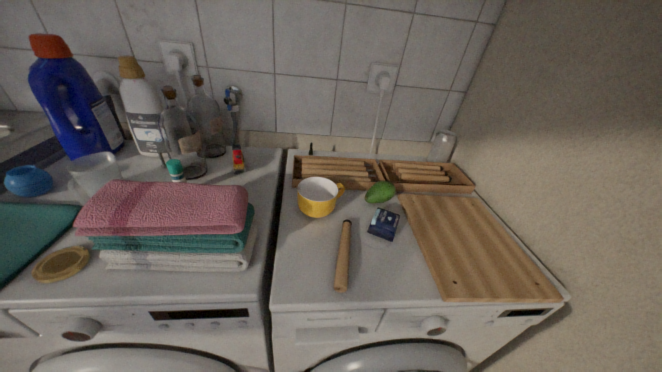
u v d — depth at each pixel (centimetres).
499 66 70.0
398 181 72.0
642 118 40.2
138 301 38.2
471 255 50.8
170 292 39.1
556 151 53.5
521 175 61.7
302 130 86.7
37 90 51.3
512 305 46.7
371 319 44.5
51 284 38.1
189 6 63.0
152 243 38.7
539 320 52.1
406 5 67.0
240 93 76.5
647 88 39.8
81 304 37.3
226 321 44.3
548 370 53.5
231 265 41.8
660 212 37.8
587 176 47.6
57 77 53.1
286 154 92.0
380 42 71.9
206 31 66.6
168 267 41.8
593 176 46.6
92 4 61.1
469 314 47.0
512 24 66.1
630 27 42.1
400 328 48.2
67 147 58.8
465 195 71.8
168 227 37.2
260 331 49.3
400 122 88.1
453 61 77.0
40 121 69.9
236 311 42.3
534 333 56.9
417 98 83.3
